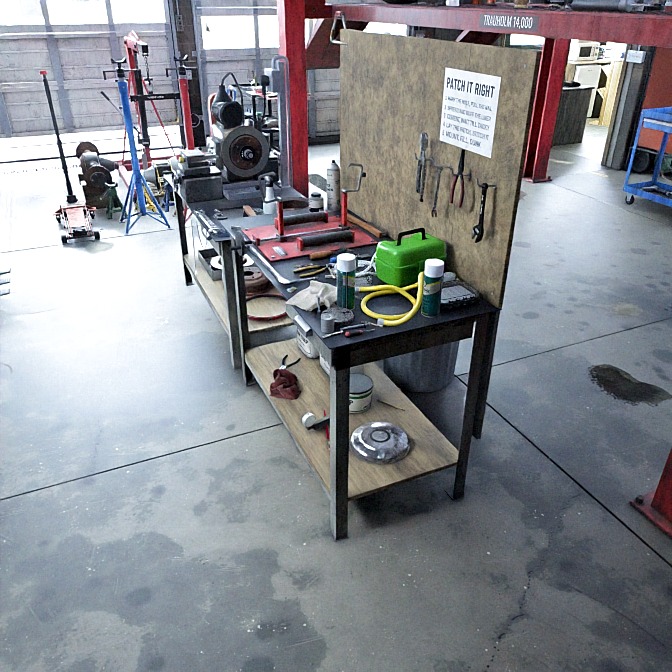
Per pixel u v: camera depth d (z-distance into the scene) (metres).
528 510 2.470
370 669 1.887
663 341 3.677
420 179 2.269
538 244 5.093
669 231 5.384
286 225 2.724
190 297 4.184
